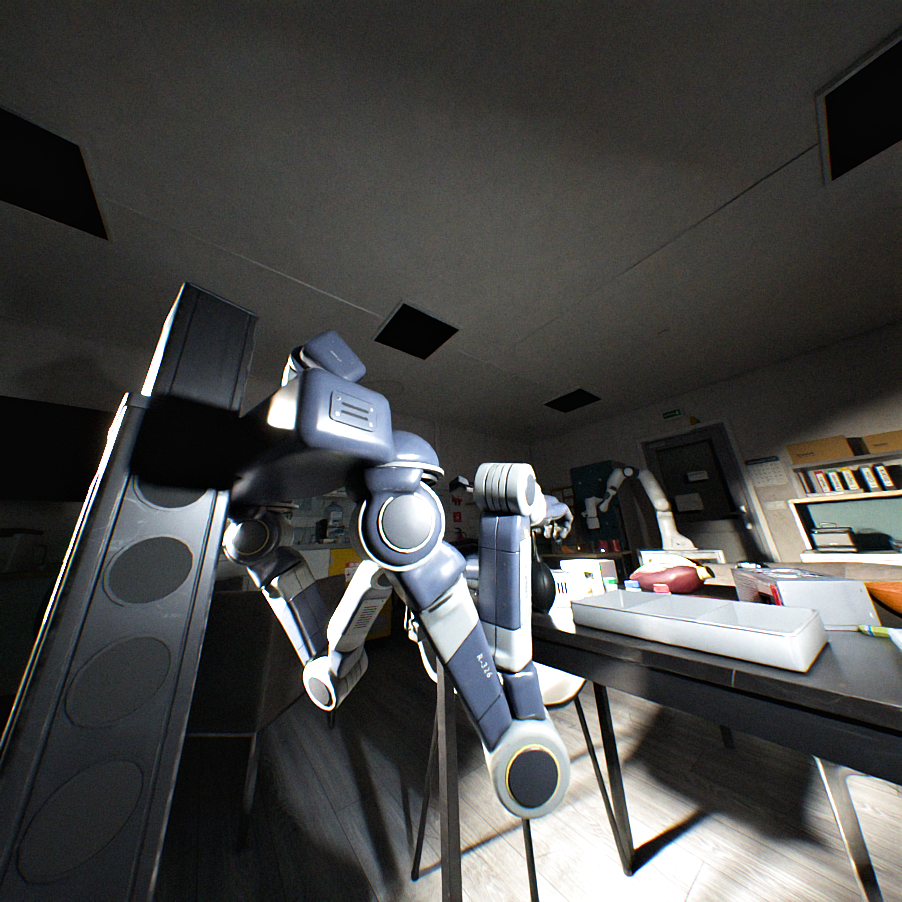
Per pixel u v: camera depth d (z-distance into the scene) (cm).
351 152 142.6
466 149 143.2
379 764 128.4
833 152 147.3
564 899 78.0
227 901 80.7
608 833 94.7
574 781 115.3
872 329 287.3
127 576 28.2
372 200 162.8
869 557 146.8
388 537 31.9
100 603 26.6
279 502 61.1
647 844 90.9
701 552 206.8
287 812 107.0
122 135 133.5
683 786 111.0
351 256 193.9
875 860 84.0
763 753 125.6
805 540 190.4
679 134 141.0
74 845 22.9
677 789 109.8
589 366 331.7
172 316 39.4
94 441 233.0
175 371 35.9
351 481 35.1
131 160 142.1
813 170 157.5
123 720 26.1
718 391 372.0
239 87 121.1
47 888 21.7
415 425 436.5
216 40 109.7
